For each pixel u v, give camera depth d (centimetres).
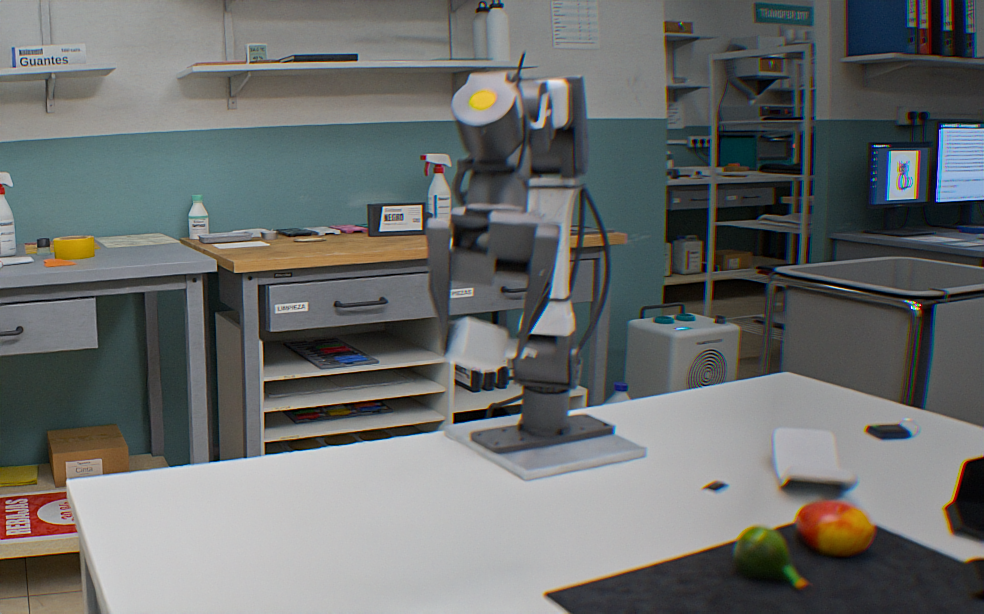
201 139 272.0
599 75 282.2
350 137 276.8
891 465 85.0
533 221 67.8
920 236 278.0
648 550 76.0
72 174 269.8
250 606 75.7
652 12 280.4
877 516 73.9
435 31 273.7
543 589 72.2
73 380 280.9
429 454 108.6
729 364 254.2
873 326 157.5
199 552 87.3
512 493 93.7
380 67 250.5
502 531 84.7
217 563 84.6
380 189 280.8
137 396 284.0
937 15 265.4
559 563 76.4
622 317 299.0
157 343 274.0
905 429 91.8
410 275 220.3
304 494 99.8
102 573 84.3
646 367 264.7
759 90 574.7
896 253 273.4
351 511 93.9
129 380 282.8
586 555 77.1
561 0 276.0
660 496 87.4
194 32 266.1
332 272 219.2
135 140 270.0
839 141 298.4
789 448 88.9
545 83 79.6
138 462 276.0
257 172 275.6
